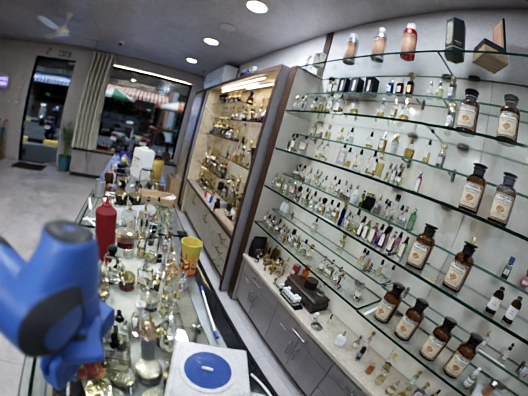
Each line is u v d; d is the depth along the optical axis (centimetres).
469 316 72.3
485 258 72.8
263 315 164.8
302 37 202.5
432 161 101.9
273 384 124.2
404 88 117.6
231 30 221.2
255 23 195.8
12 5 121.5
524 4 44.7
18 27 191.4
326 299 141.3
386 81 128.6
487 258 71.9
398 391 78.5
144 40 289.3
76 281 21.3
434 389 72.7
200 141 366.8
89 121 344.4
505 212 56.1
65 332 17.6
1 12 127.0
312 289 147.8
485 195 76.9
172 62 403.3
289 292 144.1
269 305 160.8
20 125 314.4
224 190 263.6
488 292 67.9
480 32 73.5
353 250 137.5
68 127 368.1
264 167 186.9
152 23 224.4
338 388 97.2
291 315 139.9
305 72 171.8
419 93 109.1
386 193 123.9
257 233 196.3
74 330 19.3
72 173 371.4
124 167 181.9
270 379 128.0
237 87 283.9
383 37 107.2
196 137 361.9
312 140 183.3
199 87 492.0
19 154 329.0
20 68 275.7
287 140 183.1
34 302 14.6
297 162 193.9
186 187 378.4
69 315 18.2
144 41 293.9
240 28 213.6
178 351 45.2
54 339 15.7
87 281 23.3
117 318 42.4
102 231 68.7
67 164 372.8
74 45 320.6
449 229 90.4
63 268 19.5
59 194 277.7
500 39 56.6
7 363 56.2
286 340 139.2
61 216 227.8
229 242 218.2
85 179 375.4
